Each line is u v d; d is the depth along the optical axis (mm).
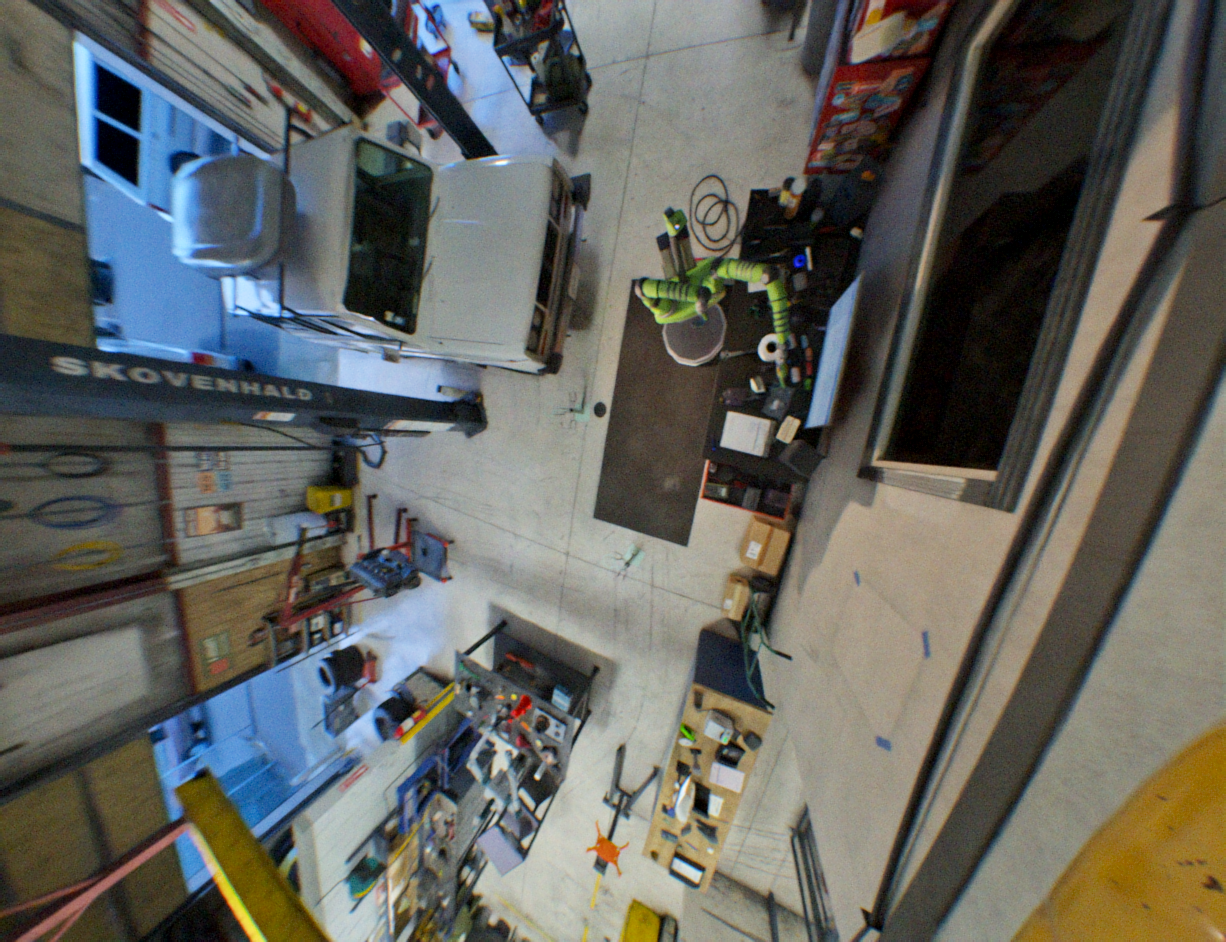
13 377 1109
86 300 2682
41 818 2871
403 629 5224
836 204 1605
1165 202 553
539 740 3149
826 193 1594
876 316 1915
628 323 3265
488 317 2590
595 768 4014
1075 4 1369
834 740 1369
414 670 5033
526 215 2384
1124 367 585
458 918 5002
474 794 4219
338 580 5513
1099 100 1683
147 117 5299
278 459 4556
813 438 1857
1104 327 634
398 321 2712
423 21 3879
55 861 2984
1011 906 558
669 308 2036
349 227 2324
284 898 1539
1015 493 776
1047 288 2047
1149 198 581
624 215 3165
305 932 1450
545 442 3765
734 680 2553
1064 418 692
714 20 2653
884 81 1656
